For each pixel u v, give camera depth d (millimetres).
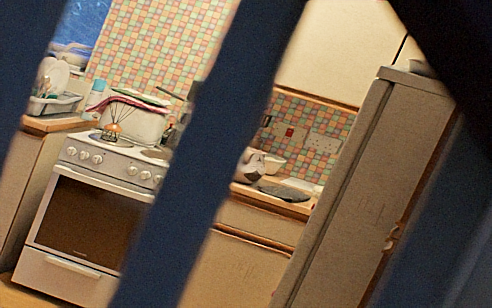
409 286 475
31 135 4690
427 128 2924
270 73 486
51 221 4652
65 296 4678
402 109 2936
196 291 4570
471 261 1431
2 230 4798
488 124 440
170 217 503
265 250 4460
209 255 4533
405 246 473
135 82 5151
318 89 4586
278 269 4455
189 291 4579
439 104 2906
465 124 443
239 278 4508
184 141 496
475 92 439
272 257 4455
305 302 3084
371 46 4499
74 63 5327
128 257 512
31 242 4692
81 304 4661
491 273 1443
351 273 3035
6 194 4769
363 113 2968
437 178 466
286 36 481
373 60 4504
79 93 5235
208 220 507
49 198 4640
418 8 442
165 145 4858
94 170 4560
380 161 2972
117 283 515
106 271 4607
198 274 4558
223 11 4984
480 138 442
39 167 4777
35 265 4701
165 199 502
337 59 4547
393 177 2967
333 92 4569
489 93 437
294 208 4381
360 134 2978
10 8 513
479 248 1425
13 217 4775
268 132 4996
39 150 4698
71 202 4613
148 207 506
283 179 4843
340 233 3029
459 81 441
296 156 4973
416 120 2929
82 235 4618
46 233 4666
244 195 4448
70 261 4653
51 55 5388
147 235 507
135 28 5117
